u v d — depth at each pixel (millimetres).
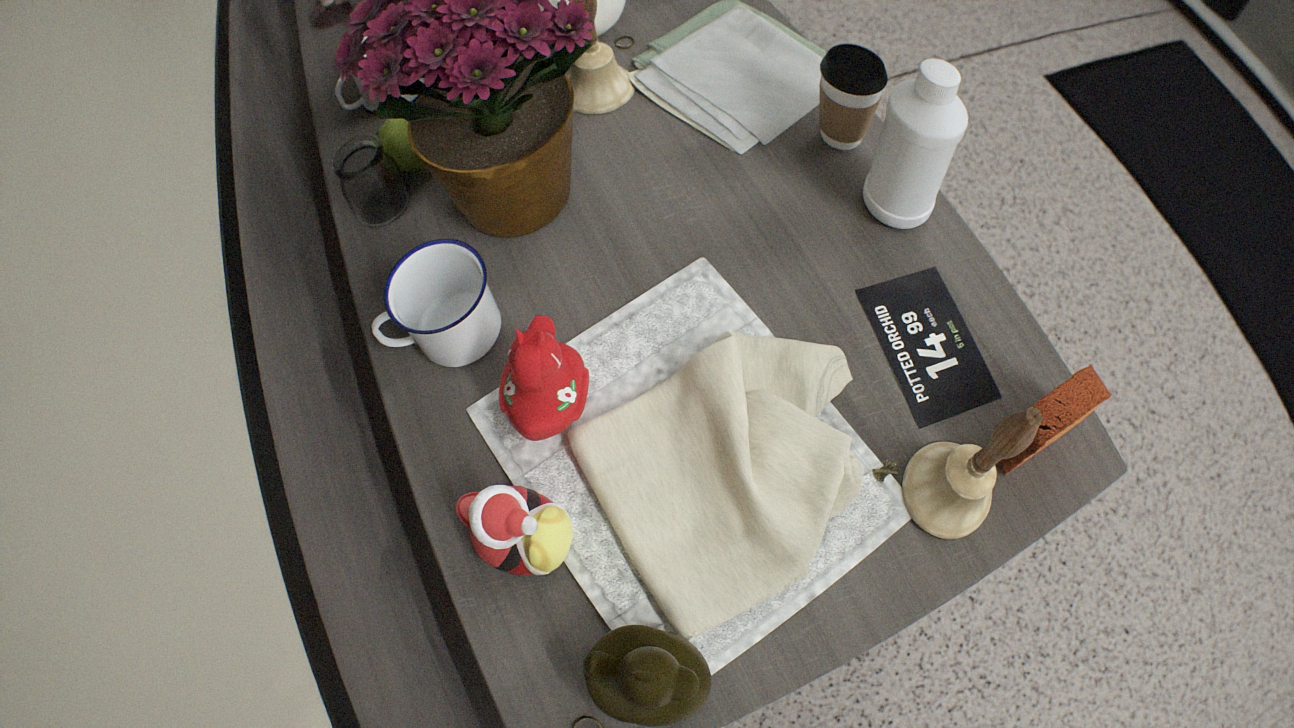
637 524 548
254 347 450
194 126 460
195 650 238
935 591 524
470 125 604
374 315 654
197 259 402
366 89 468
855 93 613
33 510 170
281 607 337
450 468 589
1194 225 1525
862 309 628
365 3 477
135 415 267
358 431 634
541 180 606
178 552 260
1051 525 536
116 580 205
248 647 282
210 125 501
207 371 365
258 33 765
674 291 641
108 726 160
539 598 542
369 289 667
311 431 505
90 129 284
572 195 696
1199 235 1511
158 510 257
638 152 715
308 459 474
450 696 530
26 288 202
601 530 558
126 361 273
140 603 214
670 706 464
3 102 197
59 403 208
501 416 601
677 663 449
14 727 117
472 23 438
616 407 599
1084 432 567
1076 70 1768
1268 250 1486
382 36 452
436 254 598
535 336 534
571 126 599
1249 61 1713
